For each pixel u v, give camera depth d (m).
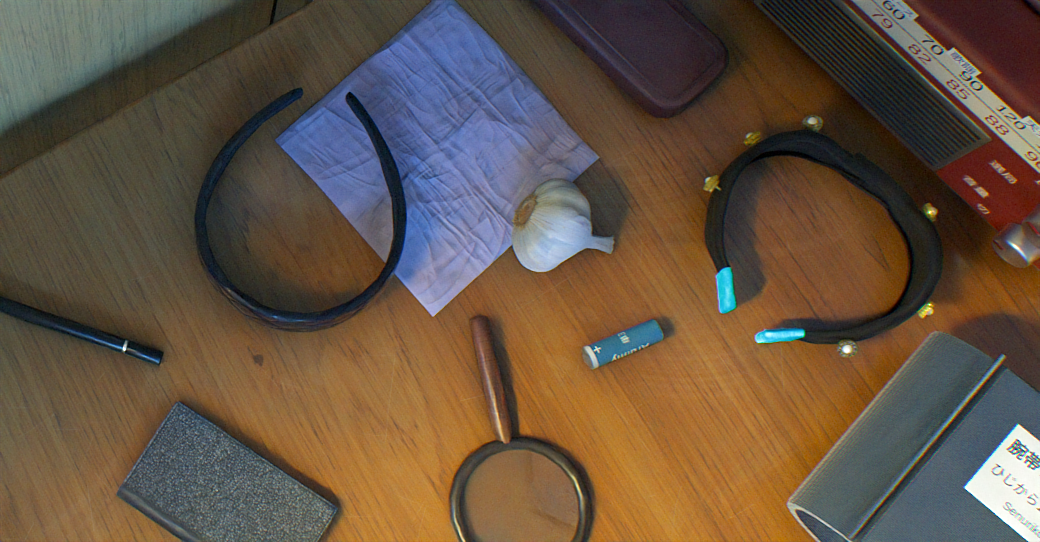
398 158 1.337
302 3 1.499
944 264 1.317
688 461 1.290
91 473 1.293
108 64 1.361
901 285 1.314
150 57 1.404
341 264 1.322
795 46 1.353
